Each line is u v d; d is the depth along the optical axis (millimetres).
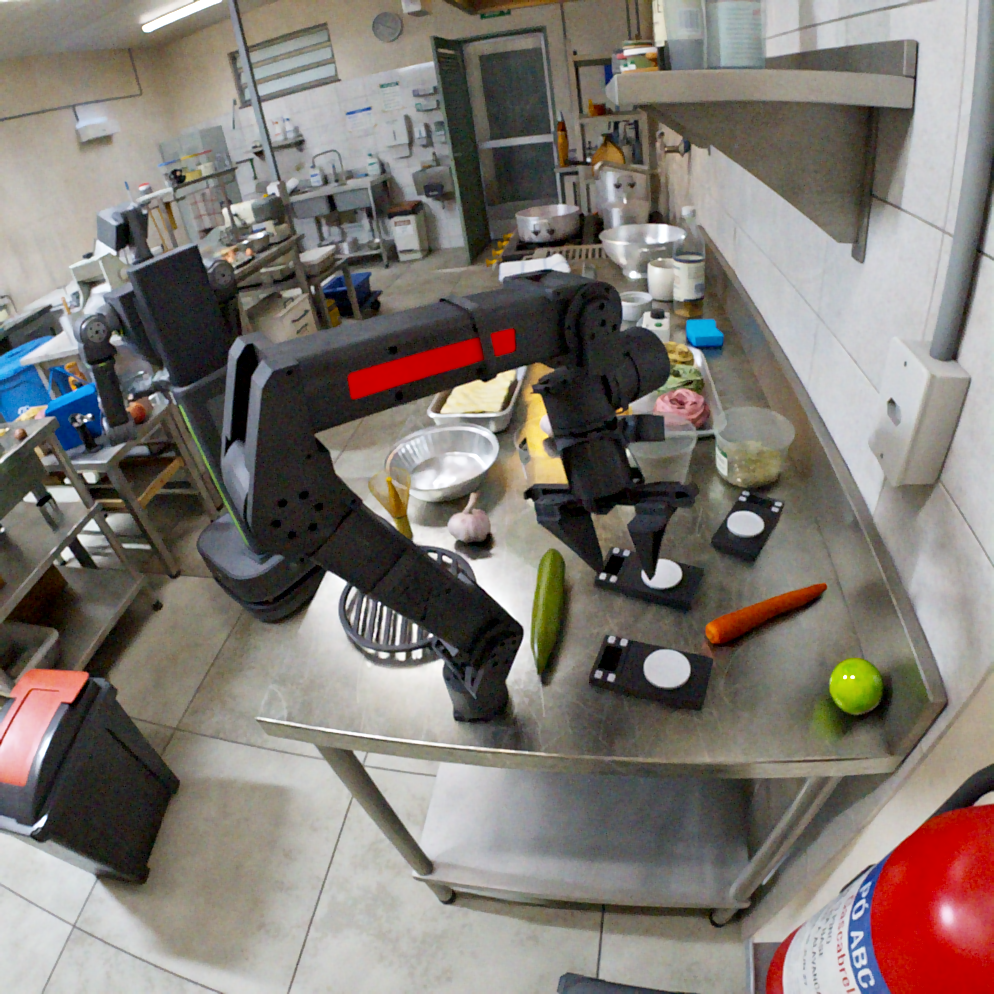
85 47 3856
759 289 1074
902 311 494
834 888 596
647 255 1530
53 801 962
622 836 1014
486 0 2402
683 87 440
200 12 4094
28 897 1148
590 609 678
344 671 652
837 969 260
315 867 1236
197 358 1463
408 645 650
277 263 3424
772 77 417
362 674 646
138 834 1240
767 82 421
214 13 4272
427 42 4637
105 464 1828
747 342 1127
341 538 376
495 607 503
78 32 3387
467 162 5008
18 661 1662
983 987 161
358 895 1173
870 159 502
